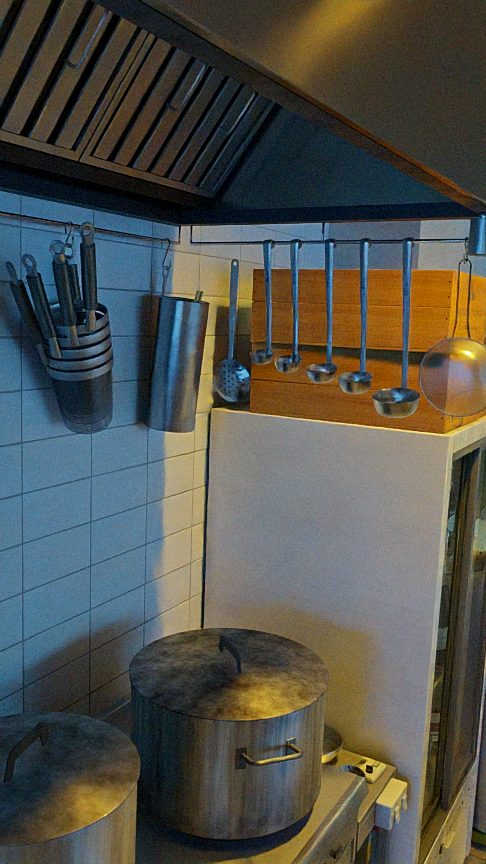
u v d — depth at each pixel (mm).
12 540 1477
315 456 1889
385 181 1544
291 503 1938
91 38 1138
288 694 1416
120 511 1759
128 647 1846
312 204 1628
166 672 1475
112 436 1704
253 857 1381
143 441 1806
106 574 1740
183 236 1851
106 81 1260
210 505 2062
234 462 2008
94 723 1167
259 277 1912
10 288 1403
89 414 1491
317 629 1942
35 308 1335
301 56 665
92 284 1324
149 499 1854
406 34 875
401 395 1600
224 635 1658
